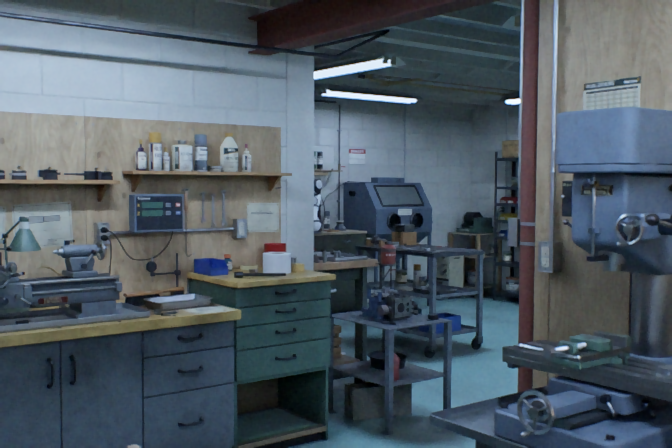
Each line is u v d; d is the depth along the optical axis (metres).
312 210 4.822
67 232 3.904
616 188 2.053
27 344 3.223
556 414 1.974
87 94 3.952
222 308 3.828
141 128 4.113
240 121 4.489
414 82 7.325
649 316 2.238
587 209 2.125
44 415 3.278
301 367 4.176
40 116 3.802
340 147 8.945
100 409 3.422
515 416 2.099
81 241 3.950
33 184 3.796
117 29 3.661
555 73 2.803
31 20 3.435
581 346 2.127
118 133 4.039
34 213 3.804
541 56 2.876
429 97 8.822
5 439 3.188
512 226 3.044
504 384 5.555
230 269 4.372
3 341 3.132
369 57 5.719
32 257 3.809
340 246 8.262
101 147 3.989
